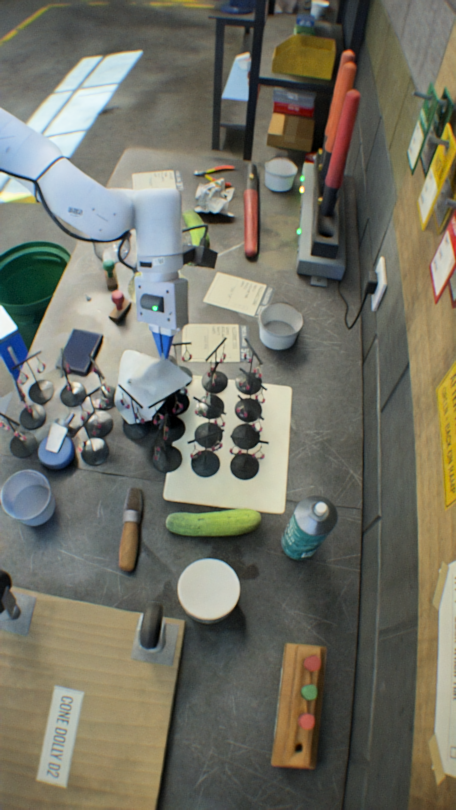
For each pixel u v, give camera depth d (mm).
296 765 669
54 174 679
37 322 1816
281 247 1315
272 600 853
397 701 591
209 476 964
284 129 2196
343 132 1038
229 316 1180
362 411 1064
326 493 963
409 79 927
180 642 786
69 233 722
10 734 683
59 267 1985
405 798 483
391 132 1063
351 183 1499
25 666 744
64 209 695
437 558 524
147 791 656
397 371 859
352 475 986
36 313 1783
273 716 749
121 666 759
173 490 949
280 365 1114
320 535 760
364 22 1514
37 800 632
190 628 821
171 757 706
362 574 882
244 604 848
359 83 1586
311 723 669
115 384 1067
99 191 691
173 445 998
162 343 883
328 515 757
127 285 1217
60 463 936
